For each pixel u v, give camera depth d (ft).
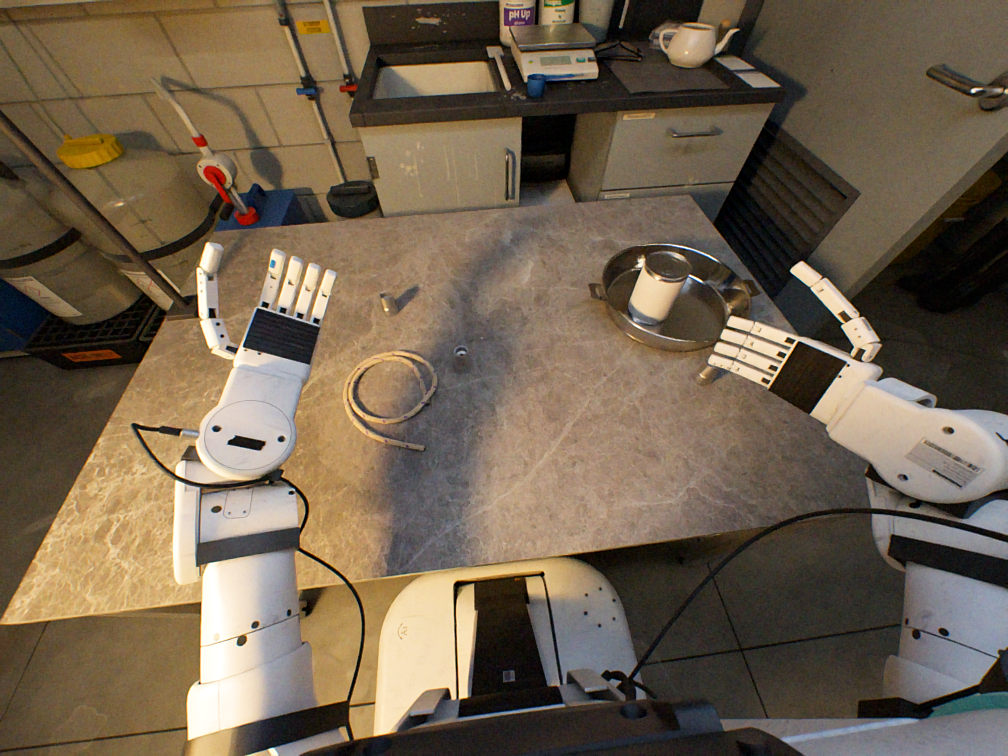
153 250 4.096
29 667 3.262
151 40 3.792
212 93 4.217
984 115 2.292
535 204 4.384
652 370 2.115
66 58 3.822
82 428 4.658
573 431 1.900
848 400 1.201
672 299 2.138
